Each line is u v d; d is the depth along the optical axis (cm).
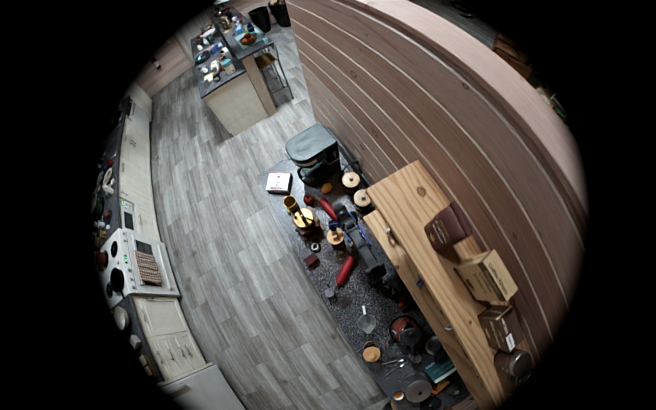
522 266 48.3
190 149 291.7
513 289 43.7
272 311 221.0
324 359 203.5
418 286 94.2
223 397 164.0
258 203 256.1
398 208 71.5
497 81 31.0
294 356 205.8
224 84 206.6
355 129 115.5
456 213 50.0
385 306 132.0
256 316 220.0
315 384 195.2
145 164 269.2
